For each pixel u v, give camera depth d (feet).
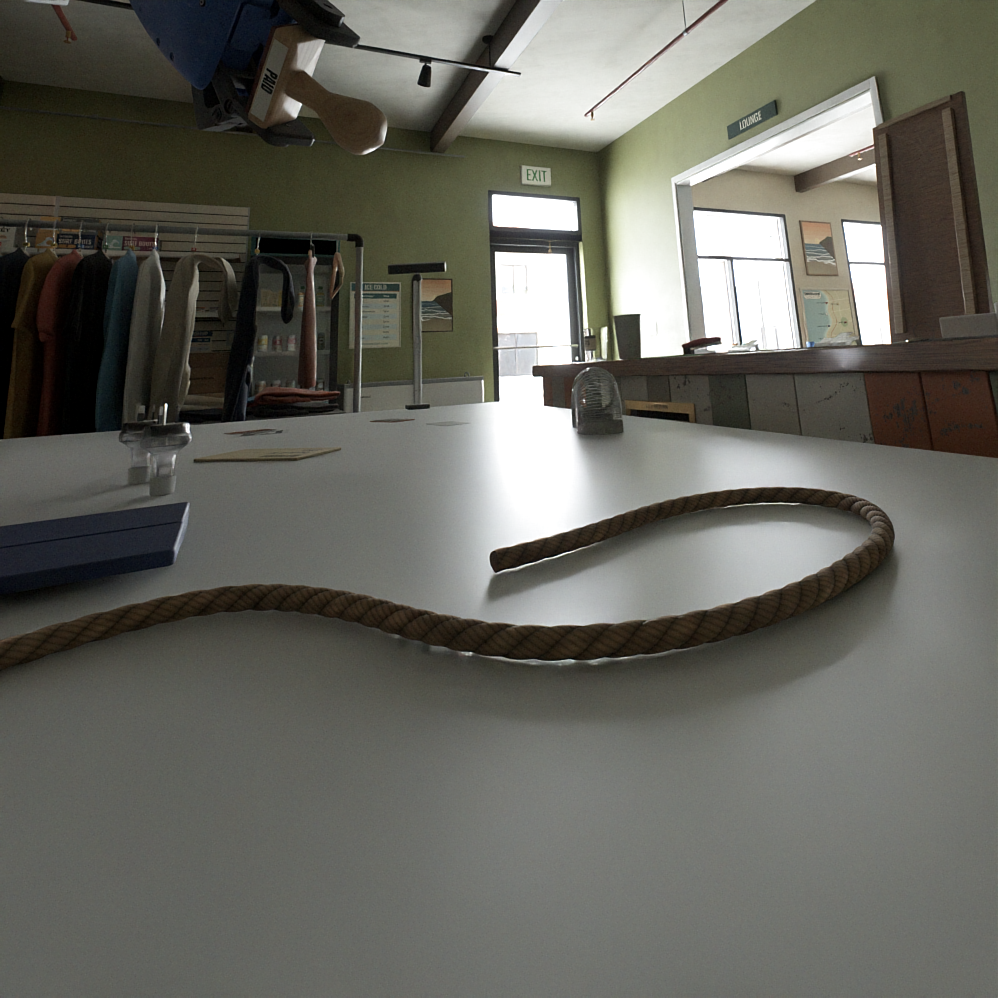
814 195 25.565
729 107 15.013
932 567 0.907
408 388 14.839
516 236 19.082
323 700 0.627
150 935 0.369
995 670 0.613
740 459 1.939
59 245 13.309
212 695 0.649
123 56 13.438
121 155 14.876
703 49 14.482
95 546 1.105
